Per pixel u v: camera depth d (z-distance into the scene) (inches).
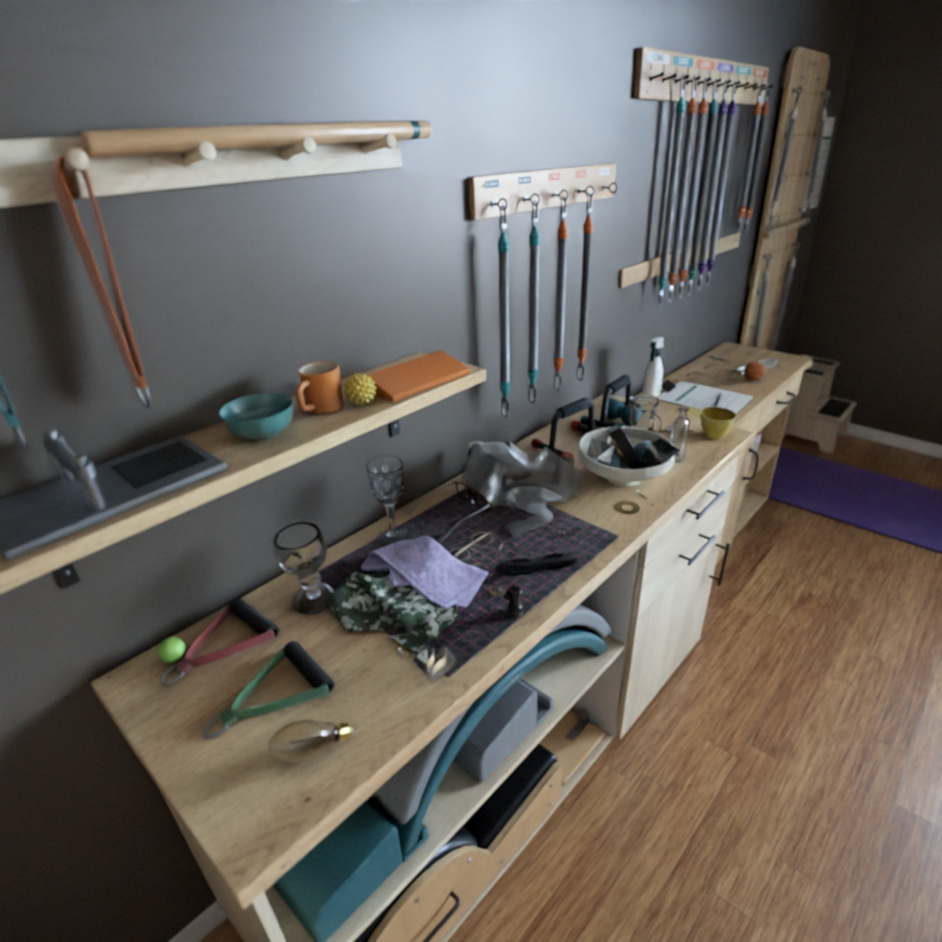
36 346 32.38
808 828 63.09
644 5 62.18
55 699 39.17
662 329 89.31
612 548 50.88
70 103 30.04
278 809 31.83
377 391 44.70
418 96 45.42
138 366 34.24
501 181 53.83
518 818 57.65
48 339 32.70
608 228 70.27
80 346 33.99
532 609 44.75
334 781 33.18
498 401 64.99
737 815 64.78
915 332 126.28
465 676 39.42
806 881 58.50
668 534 60.65
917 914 55.23
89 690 40.77
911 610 90.88
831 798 65.83
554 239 63.37
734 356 101.24
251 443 38.69
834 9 101.43
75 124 30.49
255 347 42.13
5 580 27.82
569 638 54.93
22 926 42.19
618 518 54.75
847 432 143.05
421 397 44.82
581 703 73.20
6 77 27.85
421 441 57.94
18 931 42.06
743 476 93.06
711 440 67.58
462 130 49.63
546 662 62.03
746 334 113.40
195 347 38.98
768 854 61.00
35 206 30.37
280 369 44.16
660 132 72.15
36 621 36.80
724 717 75.89
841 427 141.77
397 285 49.78
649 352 88.46
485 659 40.65
